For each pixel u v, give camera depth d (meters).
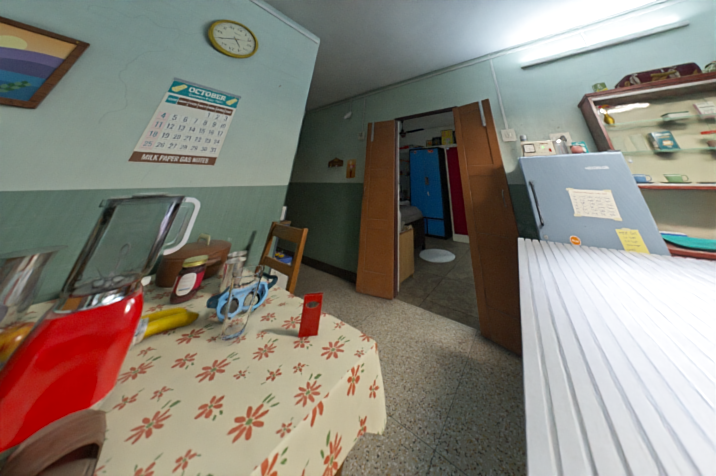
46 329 0.355
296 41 1.901
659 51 1.594
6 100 0.734
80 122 0.861
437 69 2.769
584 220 1.102
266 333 0.567
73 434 0.303
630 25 1.757
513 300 1.479
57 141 0.809
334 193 3.048
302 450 0.346
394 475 0.818
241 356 0.493
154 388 0.417
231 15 1.468
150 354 0.499
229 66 1.383
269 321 0.615
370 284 2.125
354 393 0.448
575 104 1.776
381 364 1.311
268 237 1.196
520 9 1.796
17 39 0.781
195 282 0.736
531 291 0.625
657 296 0.581
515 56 2.232
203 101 1.221
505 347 1.429
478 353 1.394
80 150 0.847
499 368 1.283
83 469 0.286
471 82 2.422
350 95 3.617
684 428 0.270
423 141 5.835
